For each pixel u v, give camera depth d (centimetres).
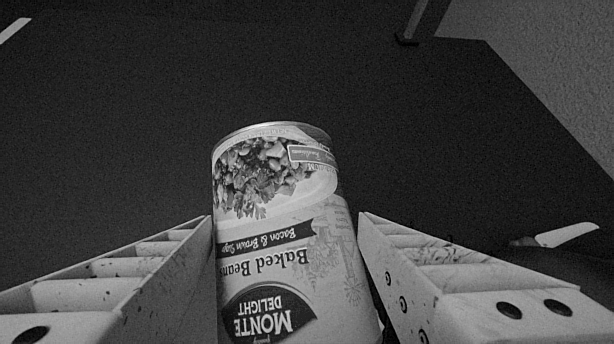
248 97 52.8
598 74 68.6
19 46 55.2
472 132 53.3
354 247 11.6
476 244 38.2
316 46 67.5
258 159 11.5
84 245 32.7
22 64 51.8
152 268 7.5
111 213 35.5
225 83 54.7
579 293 5.9
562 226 41.6
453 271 7.0
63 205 35.5
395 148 48.3
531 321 5.1
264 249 9.9
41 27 60.2
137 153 41.8
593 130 69.6
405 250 8.1
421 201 41.8
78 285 6.2
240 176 11.5
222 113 49.2
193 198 38.1
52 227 33.6
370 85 59.5
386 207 40.5
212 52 61.1
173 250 8.0
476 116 56.6
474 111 57.6
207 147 44.0
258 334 8.9
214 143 44.7
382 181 43.4
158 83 52.5
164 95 50.6
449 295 5.8
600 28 68.2
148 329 6.3
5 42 55.5
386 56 68.1
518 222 41.3
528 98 62.9
